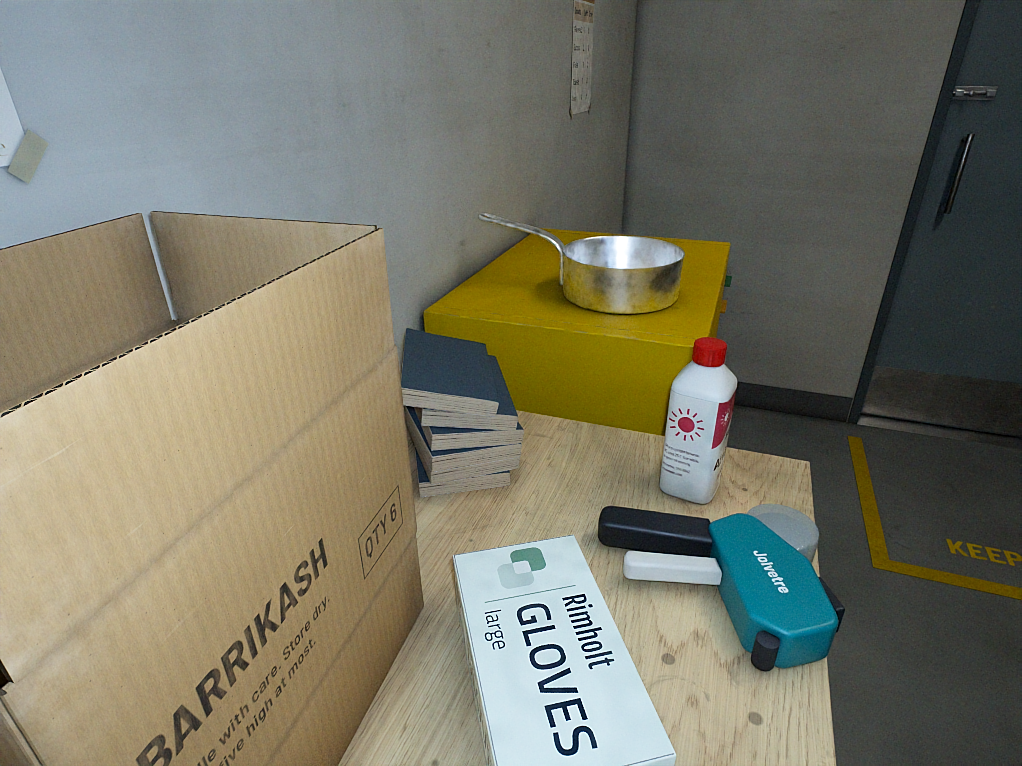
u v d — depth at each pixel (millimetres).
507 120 1240
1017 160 2075
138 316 481
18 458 204
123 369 239
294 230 444
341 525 415
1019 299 2250
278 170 666
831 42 2048
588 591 516
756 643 508
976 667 1547
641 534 628
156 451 259
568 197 1739
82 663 237
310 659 398
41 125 441
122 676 256
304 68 680
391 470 481
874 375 2545
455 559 550
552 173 1568
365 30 770
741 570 565
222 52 576
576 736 405
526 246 1351
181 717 292
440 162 1005
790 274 2414
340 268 376
